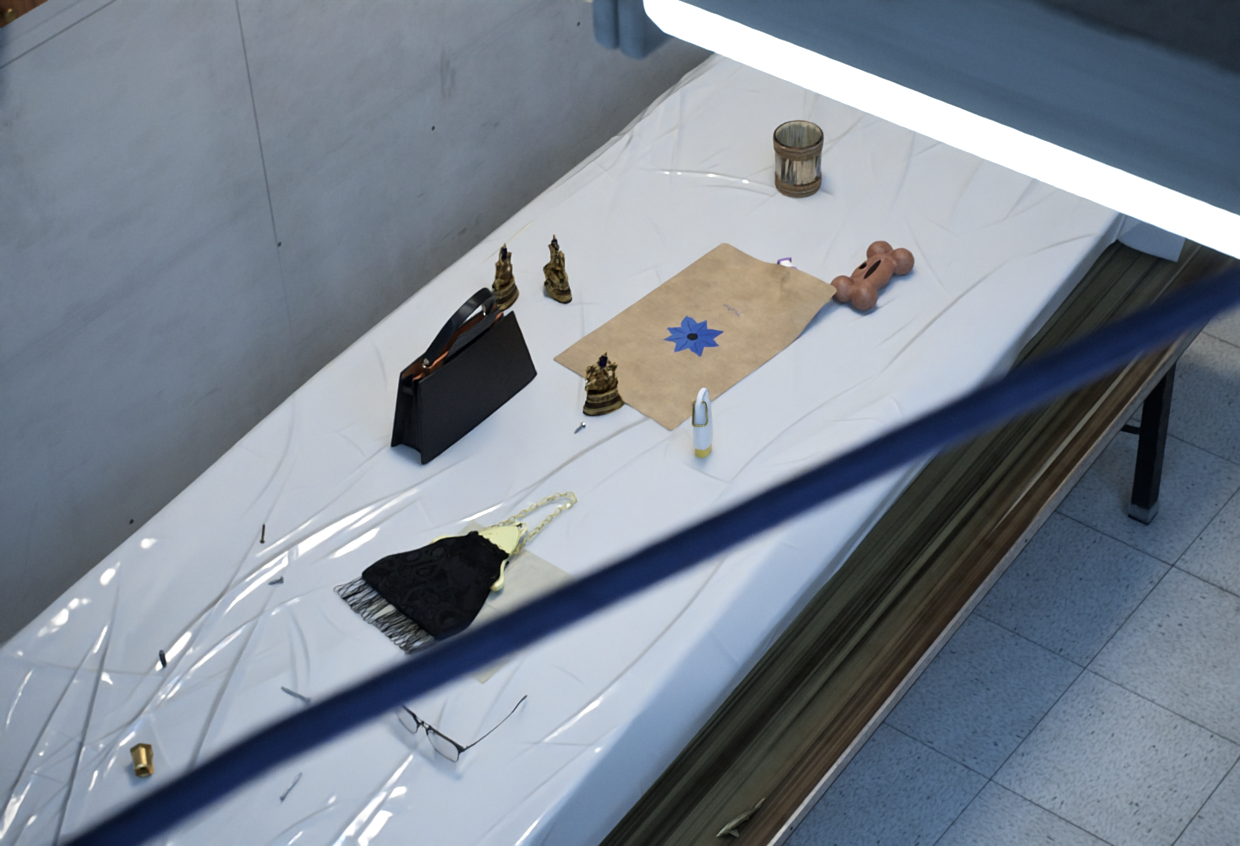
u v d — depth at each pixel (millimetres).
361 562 3397
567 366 3696
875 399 3595
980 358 3676
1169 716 4116
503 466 3536
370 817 3054
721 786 3466
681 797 3453
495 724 3163
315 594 3353
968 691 4174
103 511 4045
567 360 3706
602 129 4801
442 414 3533
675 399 3628
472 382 3562
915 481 3926
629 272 3867
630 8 878
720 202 3998
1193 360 4805
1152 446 4346
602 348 3725
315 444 3583
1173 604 4310
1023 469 3938
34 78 3555
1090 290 4277
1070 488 3926
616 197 4013
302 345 4301
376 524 3452
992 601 4332
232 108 3920
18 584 3946
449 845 3013
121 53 3676
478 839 3016
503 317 3579
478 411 3594
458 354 3519
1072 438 3990
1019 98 780
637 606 3314
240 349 4168
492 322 3542
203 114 3871
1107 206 3937
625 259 3893
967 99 794
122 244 3837
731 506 311
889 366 3661
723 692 3293
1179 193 759
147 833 280
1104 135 766
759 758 3502
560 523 3442
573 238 3938
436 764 3116
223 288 4072
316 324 4310
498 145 4542
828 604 3727
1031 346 4169
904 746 4087
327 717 289
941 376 3636
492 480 3514
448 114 4383
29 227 3662
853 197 3995
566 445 3565
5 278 3662
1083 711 4131
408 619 3305
